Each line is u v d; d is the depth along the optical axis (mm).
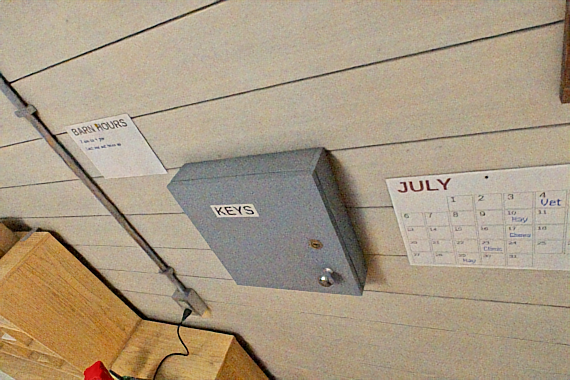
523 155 515
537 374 874
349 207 708
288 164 619
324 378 1362
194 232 961
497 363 899
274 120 621
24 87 787
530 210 569
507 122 491
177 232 991
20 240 1261
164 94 664
